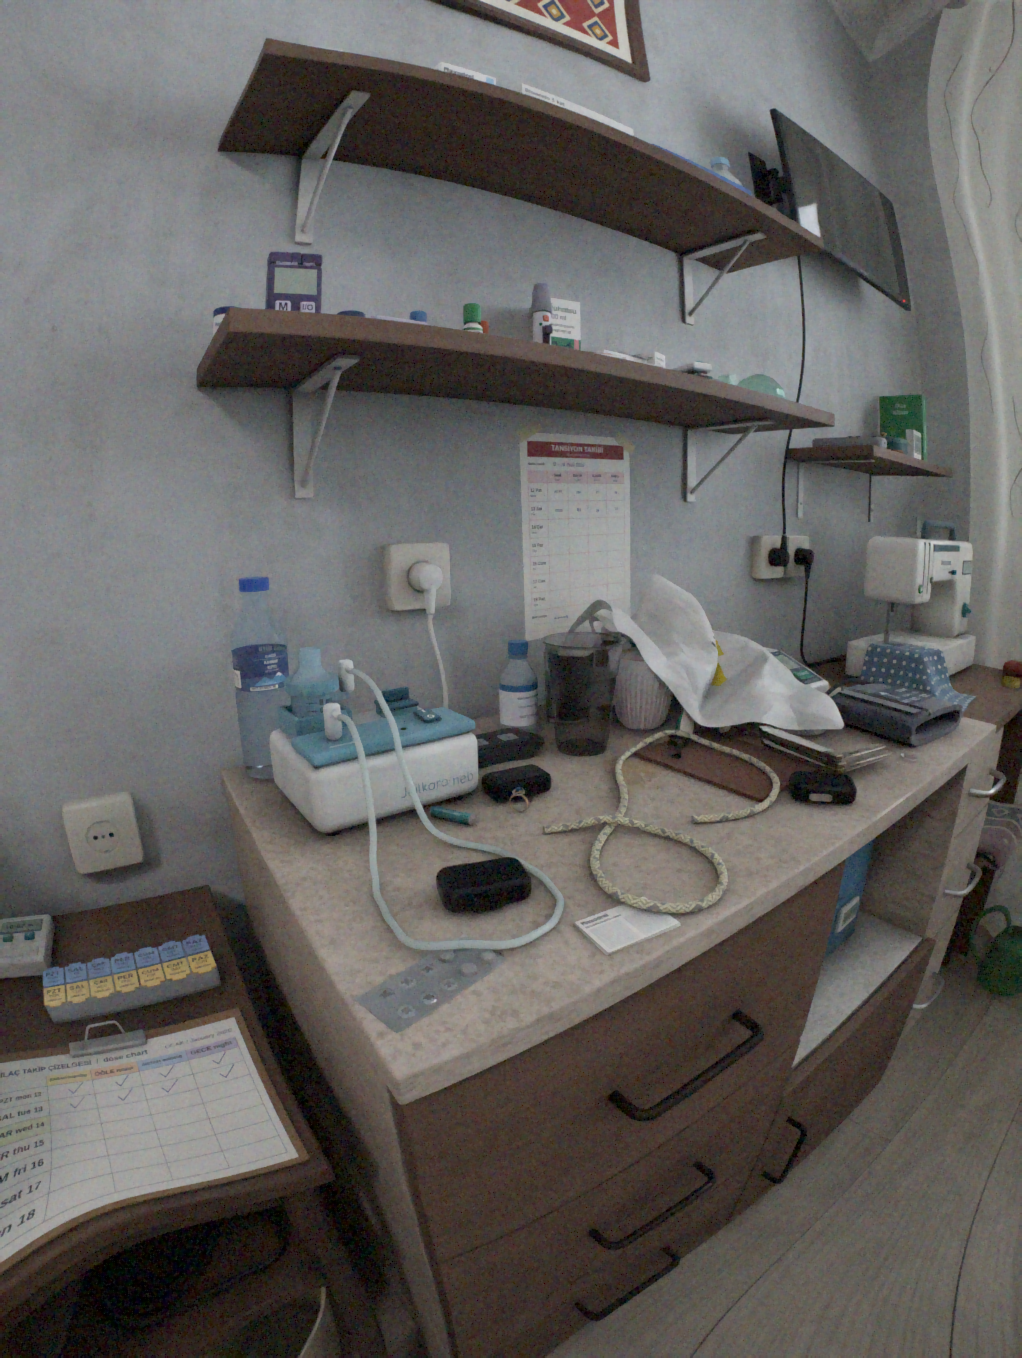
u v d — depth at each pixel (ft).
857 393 4.404
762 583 4.016
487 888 1.423
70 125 1.475
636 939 1.298
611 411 2.947
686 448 3.403
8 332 1.599
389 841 1.760
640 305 3.075
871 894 3.126
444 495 2.672
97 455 1.903
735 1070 1.697
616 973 1.203
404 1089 0.951
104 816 2.045
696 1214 1.962
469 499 2.741
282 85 1.455
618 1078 1.342
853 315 4.265
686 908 1.379
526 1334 1.542
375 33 1.968
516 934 1.341
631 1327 1.919
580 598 3.178
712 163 2.990
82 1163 0.956
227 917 2.442
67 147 1.491
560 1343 1.725
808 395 4.021
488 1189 1.182
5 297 1.548
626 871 1.587
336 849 1.710
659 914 1.384
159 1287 1.186
